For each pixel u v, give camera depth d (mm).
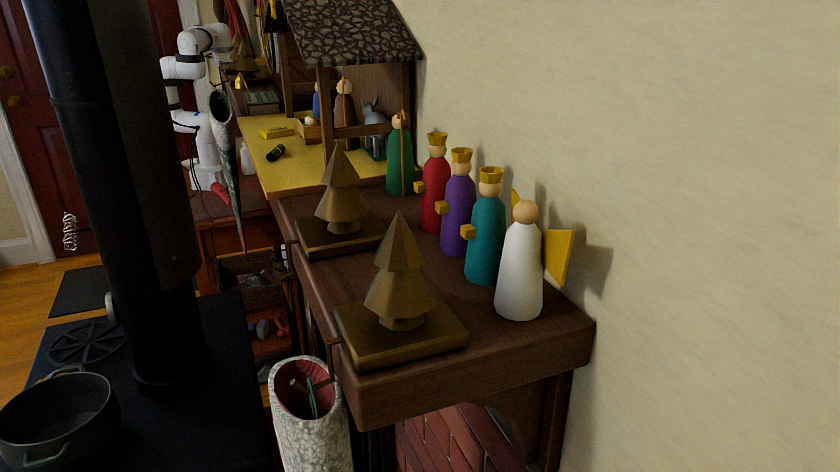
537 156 523
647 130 386
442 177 609
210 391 1188
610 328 464
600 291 468
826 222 282
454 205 561
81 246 3286
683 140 358
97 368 1259
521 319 478
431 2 686
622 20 390
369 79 912
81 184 970
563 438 569
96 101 893
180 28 3007
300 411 605
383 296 426
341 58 693
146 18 913
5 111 2876
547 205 521
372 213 647
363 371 415
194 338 1169
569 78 457
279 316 2341
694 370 384
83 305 2825
